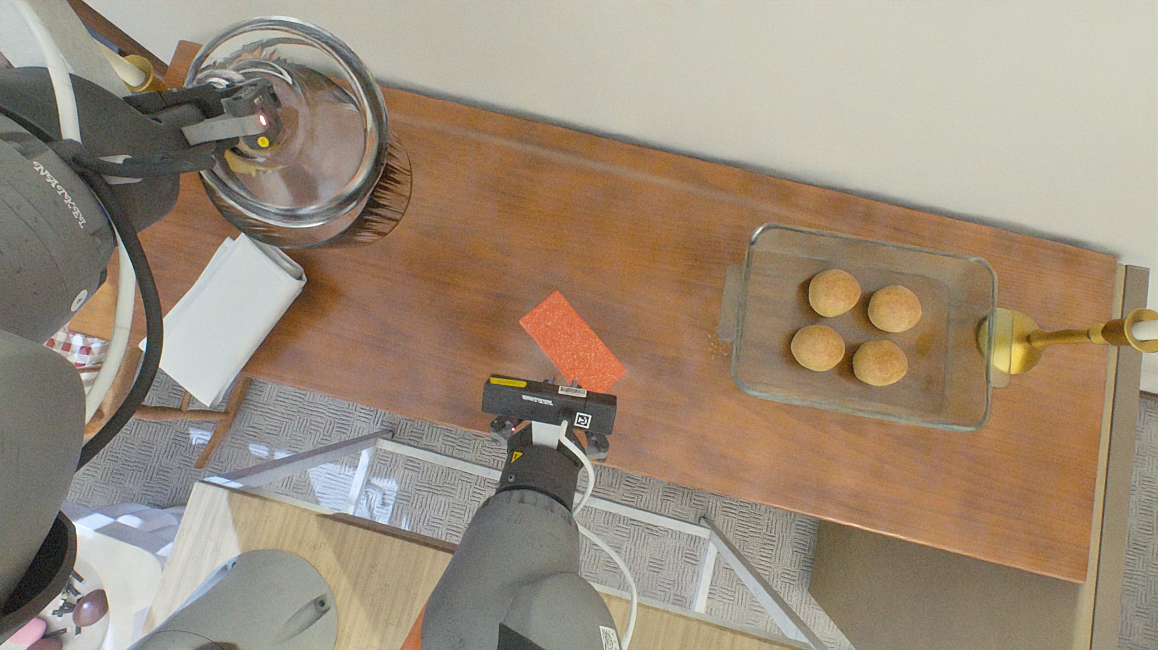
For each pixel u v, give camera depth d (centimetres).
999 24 39.3
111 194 18.3
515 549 33.1
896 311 60.6
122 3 68.7
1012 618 71.0
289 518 73.1
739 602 141.1
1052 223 66.6
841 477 62.7
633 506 133.5
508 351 64.6
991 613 74.9
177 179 22.5
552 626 26.4
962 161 58.0
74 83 19.2
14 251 14.4
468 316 65.2
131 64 51.6
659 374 64.3
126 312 18.6
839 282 60.9
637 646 70.9
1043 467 63.0
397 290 65.6
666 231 67.0
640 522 143.9
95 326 64.8
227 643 56.5
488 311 65.3
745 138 64.2
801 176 70.4
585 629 27.5
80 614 102.2
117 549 103.8
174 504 143.8
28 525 12.1
